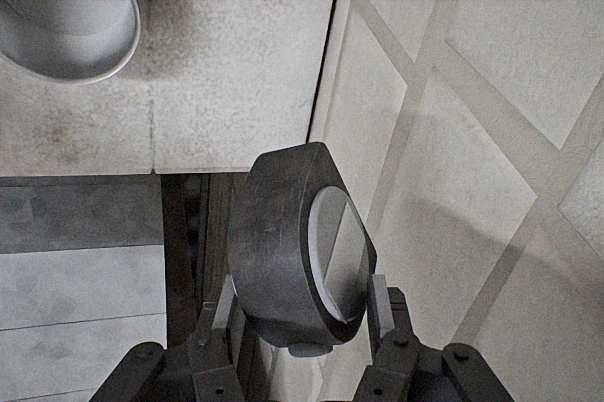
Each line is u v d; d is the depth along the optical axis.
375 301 0.216
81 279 0.654
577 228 0.259
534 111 0.282
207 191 1.580
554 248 0.274
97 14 0.477
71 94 0.522
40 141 0.546
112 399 0.174
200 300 1.878
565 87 0.262
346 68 0.523
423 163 0.385
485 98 0.323
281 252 0.204
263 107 0.574
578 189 0.257
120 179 0.704
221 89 0.550
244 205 0.221
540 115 0.278
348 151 0.525
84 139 0.555
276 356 0.854
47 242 0.653
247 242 0.211
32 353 0.641
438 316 0.376
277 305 0.209
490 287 0.325
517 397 0.302
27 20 0.469
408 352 0.189
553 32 0.268
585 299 0.256
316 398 0.659
